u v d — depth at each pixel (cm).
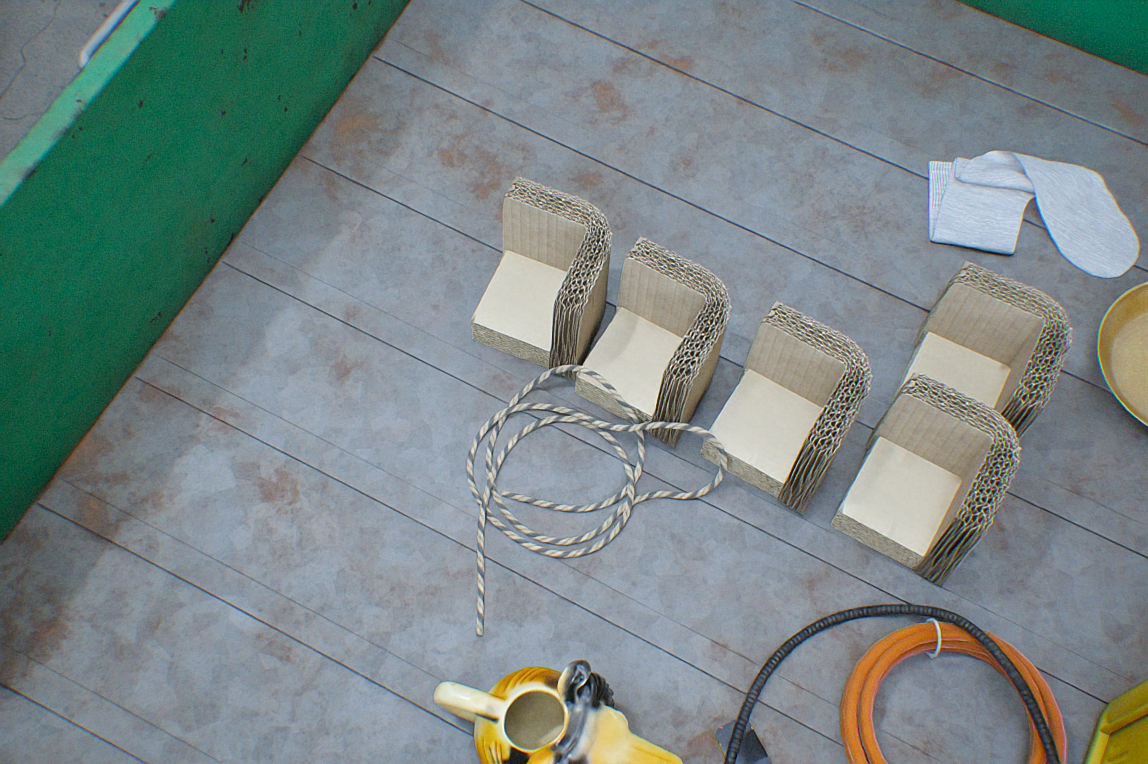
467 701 95.8
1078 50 128.8
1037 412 101.6
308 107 119.3
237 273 116.7
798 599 106.3
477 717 97.6
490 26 128.2
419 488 109.2
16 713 101.3
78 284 99.2
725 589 106.5
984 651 103.1
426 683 102.5
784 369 107.7
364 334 114.7
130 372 111.8
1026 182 120.8
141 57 93.9
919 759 101.4
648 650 104.3
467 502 108.8
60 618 104.2
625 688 103.1
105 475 108.9
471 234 118.6
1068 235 120.0
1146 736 92.7
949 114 125.5
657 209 120.6
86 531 107.0
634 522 108.5
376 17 123.7
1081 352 115.6
